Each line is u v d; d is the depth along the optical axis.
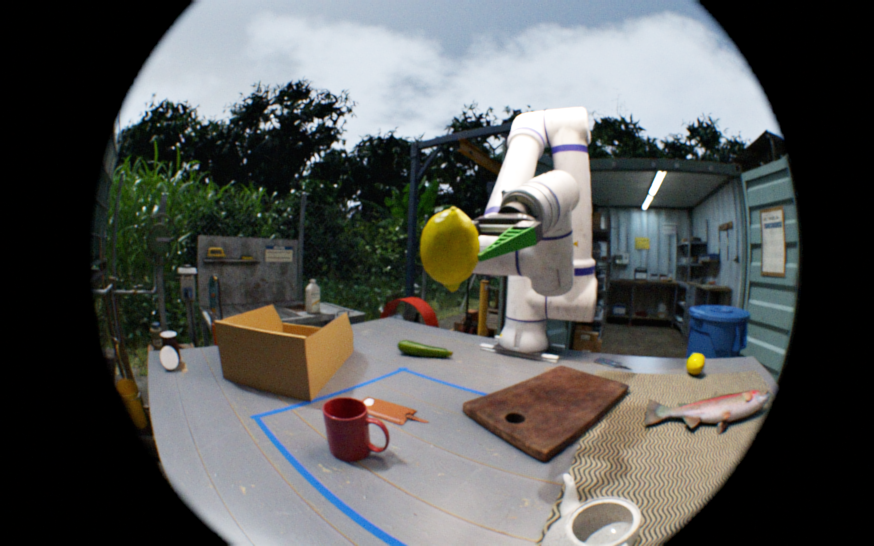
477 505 0.305
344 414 0.461
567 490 0.251
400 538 0.229
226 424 0.381
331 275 3.537
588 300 0.865
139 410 0.588
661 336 3.694
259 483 0.262
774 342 1.020
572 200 0.527
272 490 0.259
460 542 0.227
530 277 0.605
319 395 0.617
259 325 0.797
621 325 4.692
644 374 0.714
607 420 0.505
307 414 0.518
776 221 1.136
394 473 0.376
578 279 0.879
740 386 0.403
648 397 0.564
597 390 0.610
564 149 0.847
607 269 3.083
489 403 0.594
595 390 0.612
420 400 0.657
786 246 0.966
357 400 0.461
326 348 0.708
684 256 4.360
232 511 0.166
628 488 0.270
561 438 0.431
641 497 0.234
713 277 2.998
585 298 0.872
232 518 0.150
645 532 0.145
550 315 0.960
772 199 1.175
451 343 1.154
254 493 0.234
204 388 0.476
